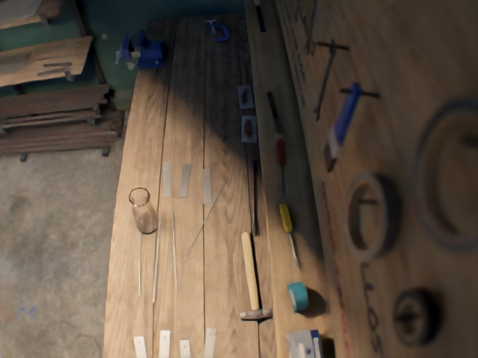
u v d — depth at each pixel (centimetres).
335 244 83.9
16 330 186.1
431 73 37.0
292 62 129.5
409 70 42.4
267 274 118.2
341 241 78.8
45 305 195.6
